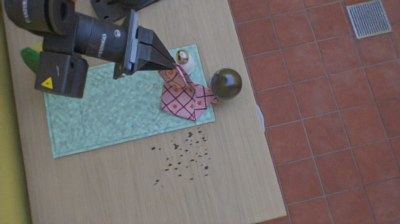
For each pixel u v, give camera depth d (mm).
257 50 1622
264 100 1574
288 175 1508
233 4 1667
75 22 422
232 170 662
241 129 678
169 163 665
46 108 681
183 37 716
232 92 617
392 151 1532
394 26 1647
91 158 666
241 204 650
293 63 1609
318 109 1567
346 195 1492
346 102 1573
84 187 655
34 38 714
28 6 351
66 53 424
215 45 712
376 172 1512
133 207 648
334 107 1569
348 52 1621
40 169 662
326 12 1660
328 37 1635
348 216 1475
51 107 681
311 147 1533
